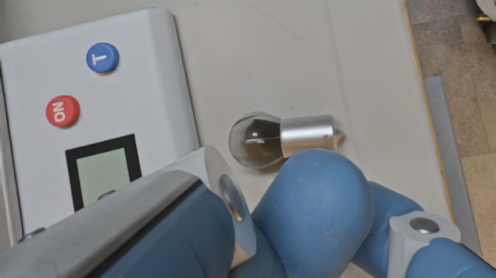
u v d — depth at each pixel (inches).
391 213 4.40
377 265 4.26
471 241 12.31
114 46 7.92
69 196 7.59
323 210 3.23
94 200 7.51
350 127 7.78
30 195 7.61
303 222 3.24
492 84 40.23
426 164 7.46
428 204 7.40
